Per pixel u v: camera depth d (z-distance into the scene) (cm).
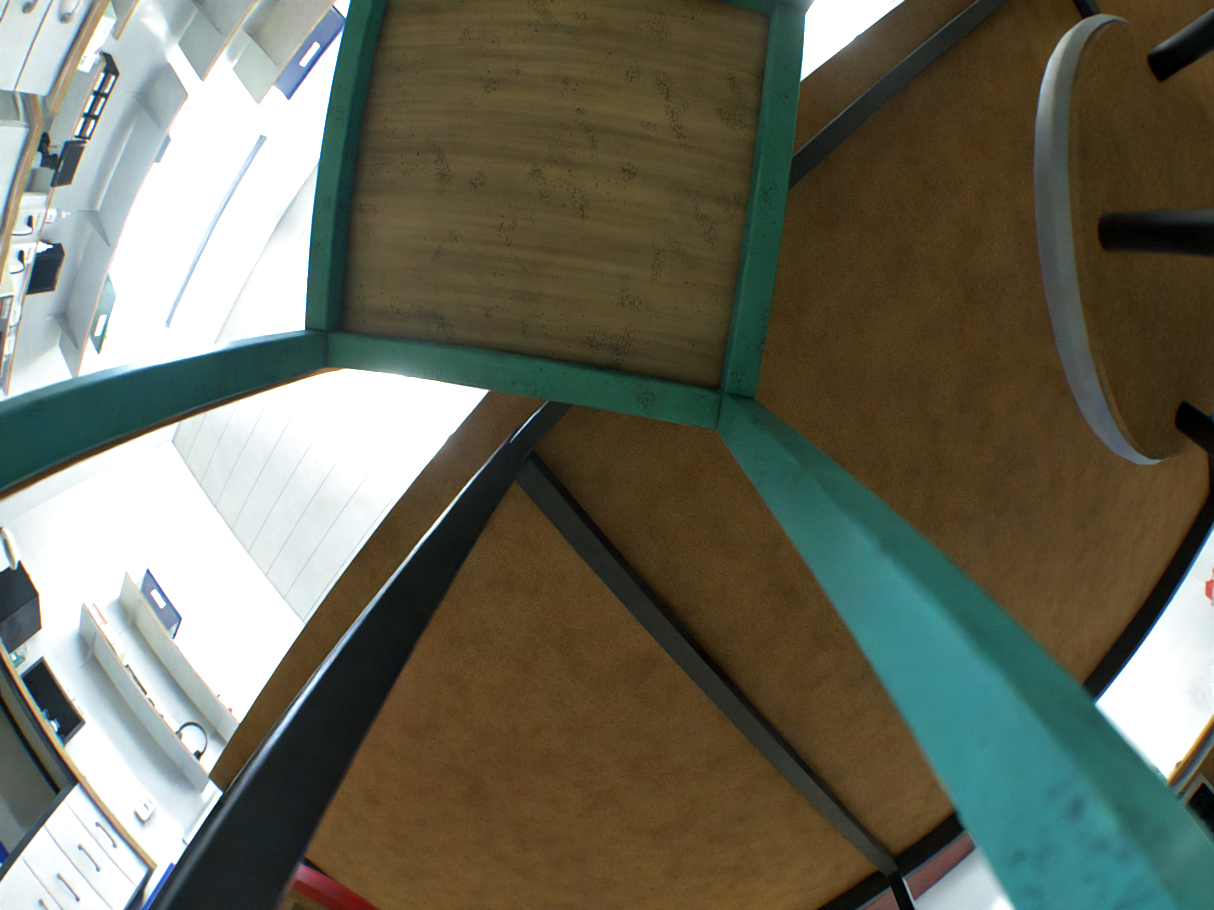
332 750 15.4
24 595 106.5
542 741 68.2
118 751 136.4
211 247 190.6
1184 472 56.5
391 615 22.8
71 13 27.0
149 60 85.7
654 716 66.6
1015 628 11.0
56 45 29.2
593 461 57.0
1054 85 18.2
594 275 43.5
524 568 60.6
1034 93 42.6
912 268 50.5
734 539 59.4
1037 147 20.6
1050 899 5.3
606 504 58.4
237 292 238.8
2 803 62.2
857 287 51.4
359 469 268.9
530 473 54.3
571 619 62.5
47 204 69.7
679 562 60.3
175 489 251.7
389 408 259.5
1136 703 169.8
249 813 11.0
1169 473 56.6
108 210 105.3
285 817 12.0
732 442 37.8
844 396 54.7
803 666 64.5
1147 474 56.7
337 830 77.4
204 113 127.9
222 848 9.4
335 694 17.1
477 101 39.1
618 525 59.0
